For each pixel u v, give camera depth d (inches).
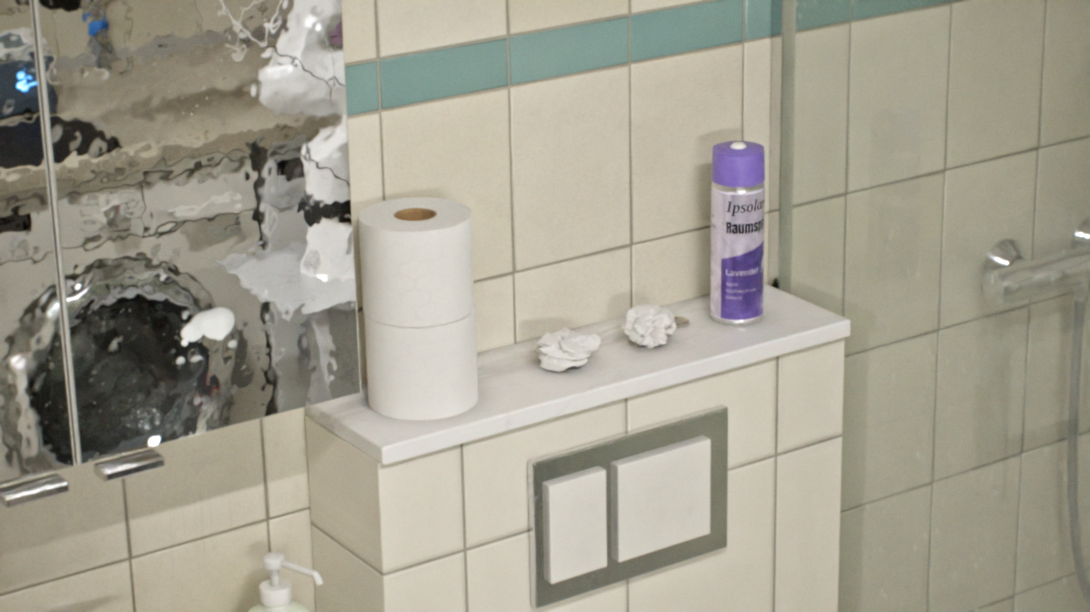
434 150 96.56
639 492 98.75
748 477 103.07
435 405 93.61
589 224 102.01
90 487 92.07
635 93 101.42
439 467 93.64
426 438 92.40
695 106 103.43
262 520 97.01
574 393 96.06
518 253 100.34
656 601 102.09
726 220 101.34
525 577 97.65
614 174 102.01
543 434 96.08
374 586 94.45
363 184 95.13
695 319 103.70
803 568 106.51
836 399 104.71
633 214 103.20
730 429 101.70
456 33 95.58
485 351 100.61
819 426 104.59
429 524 94.14
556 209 100.81
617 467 97.77
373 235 91.83
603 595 100.30
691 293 106.27
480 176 98.17
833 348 103.75
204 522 95.40
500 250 99.78
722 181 100.89
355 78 93.56
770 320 103.40
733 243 101.58
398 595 94.27
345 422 93.75
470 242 93.08
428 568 94.73
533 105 98.65
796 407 103.50
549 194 100.38
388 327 92.72
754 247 101.81
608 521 98.62
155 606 95.22
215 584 96.52
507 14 96.78
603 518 98.05
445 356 93.10
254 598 97.77
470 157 97.63
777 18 103.97
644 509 99.17
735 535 103.60
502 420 94.22
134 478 93.05
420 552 94.28
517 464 95.77
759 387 101.95
